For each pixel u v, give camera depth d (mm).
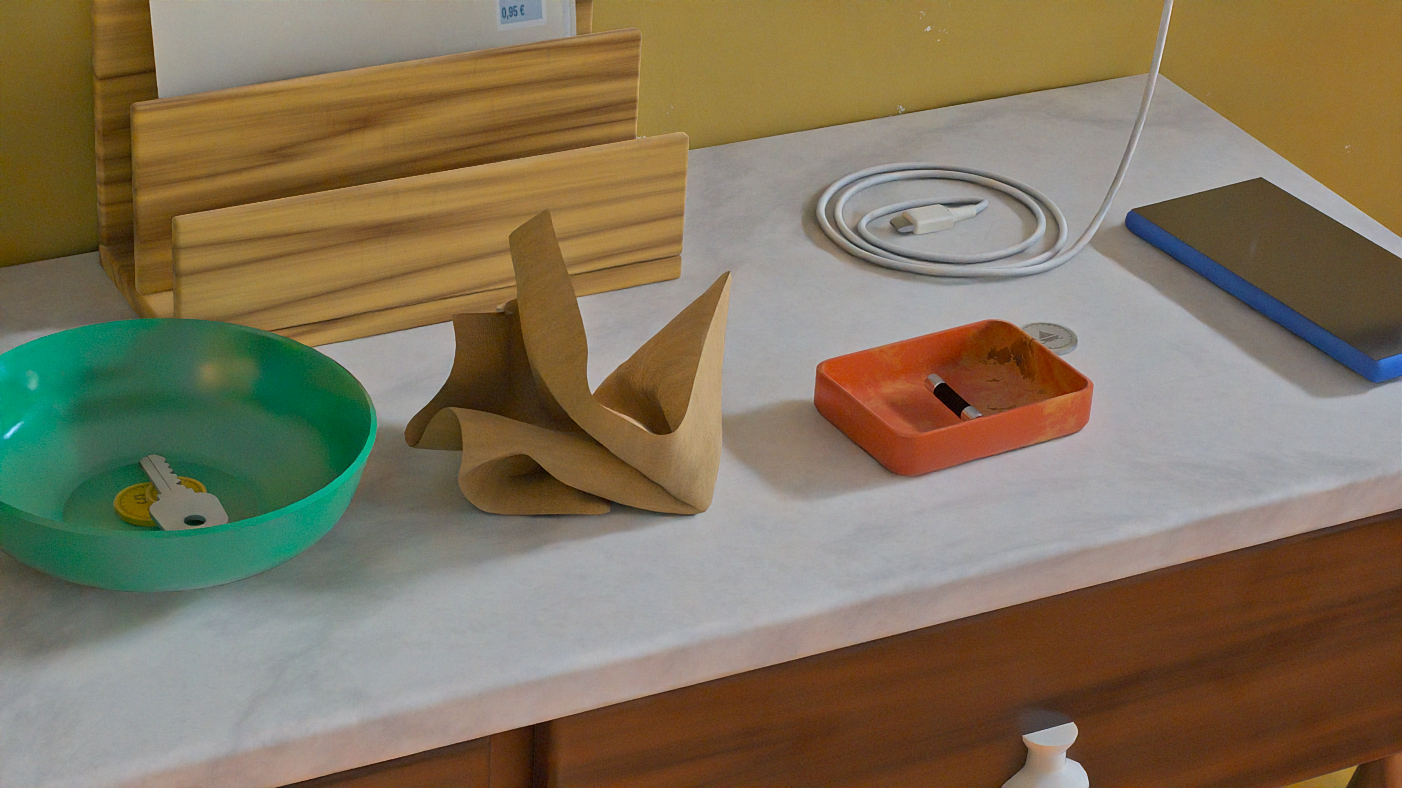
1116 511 1142
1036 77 1459
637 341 1230
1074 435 1187
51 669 1022
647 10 1345
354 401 1101
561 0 1281
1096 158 1395
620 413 1087
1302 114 1544
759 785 1120
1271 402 1217
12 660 1025
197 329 1136
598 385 1199
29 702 1006
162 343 1136
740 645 1072
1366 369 1228
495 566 1088
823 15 1388
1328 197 1375
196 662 1030
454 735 1032
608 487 1110
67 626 1043
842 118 1418
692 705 1088
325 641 1044
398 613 1061
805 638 1084
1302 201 1345
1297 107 1541
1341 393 1226
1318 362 1246
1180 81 1499
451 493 1127
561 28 1284
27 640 1035
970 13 1425
